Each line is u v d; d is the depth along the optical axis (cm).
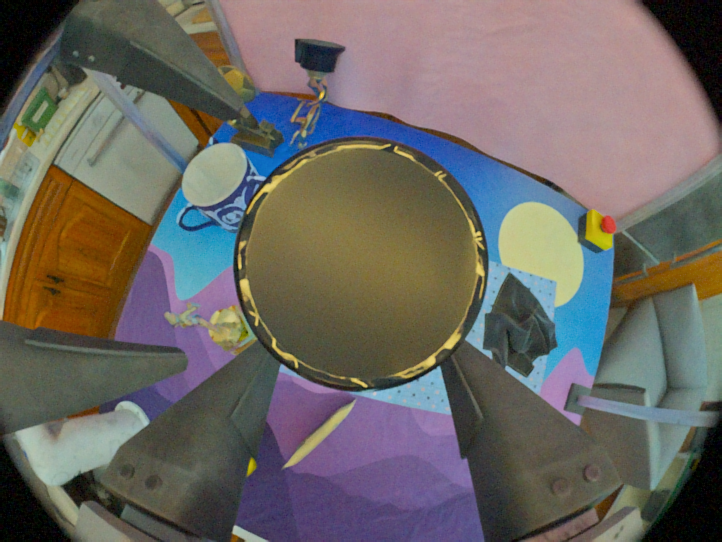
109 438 29.7
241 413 6.1
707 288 51.5
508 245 48.2
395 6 29.9
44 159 52.9
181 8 66.3
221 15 34.9
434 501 37.7
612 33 15.0
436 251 7.3
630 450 55.0
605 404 31.8
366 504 38.0
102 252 104.4
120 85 73.1
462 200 7.4
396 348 7.1
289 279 7.0
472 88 40.3
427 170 7.4
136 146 100.9
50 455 14.3
